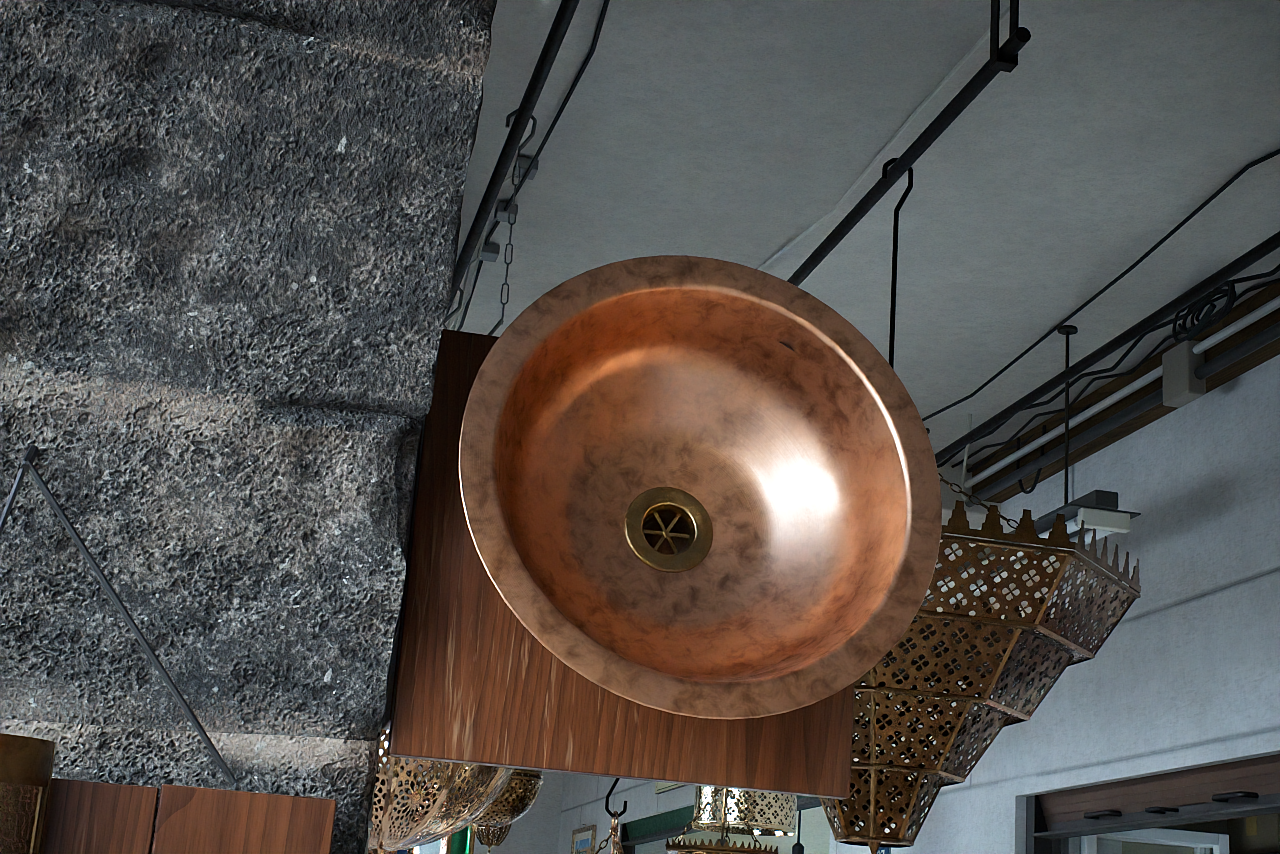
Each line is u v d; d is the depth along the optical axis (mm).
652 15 2890
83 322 1457
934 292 3943
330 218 1454
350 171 1442
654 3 2854
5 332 1450
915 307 4037
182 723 1518
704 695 1428
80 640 1498
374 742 1559
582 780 10443
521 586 1429
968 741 2504
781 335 1604
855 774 2498
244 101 1410
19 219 1423
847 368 1586
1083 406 4545
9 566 1482
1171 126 3127
